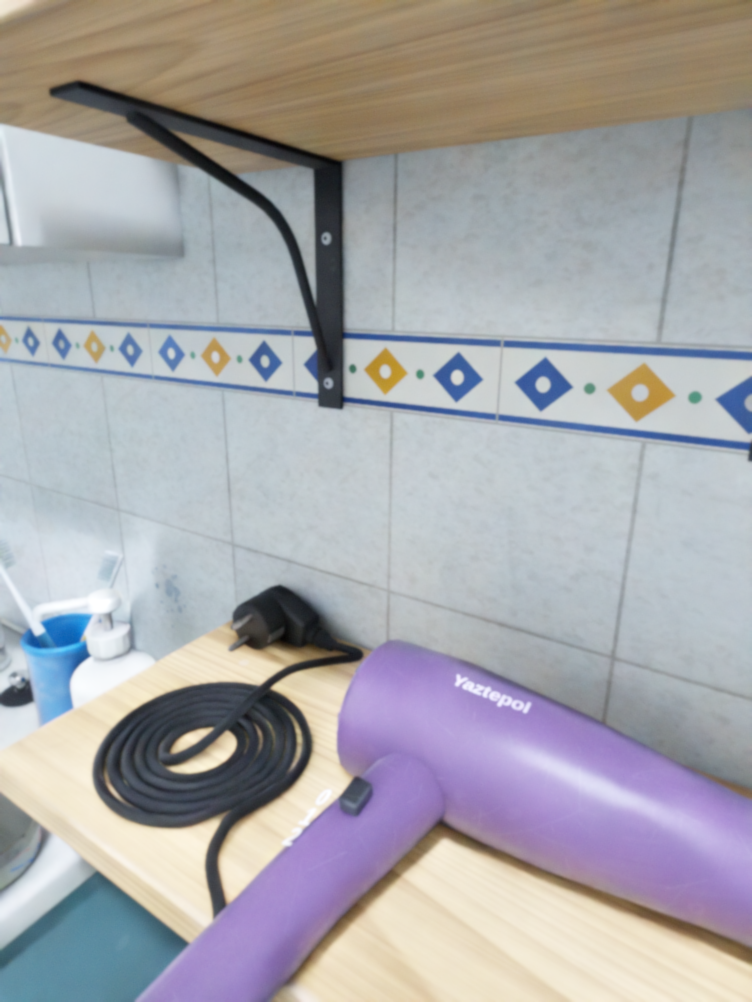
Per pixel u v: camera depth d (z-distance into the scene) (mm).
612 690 355
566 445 334
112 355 527
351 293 384
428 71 217
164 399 505
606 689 357
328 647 436
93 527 612
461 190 331
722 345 283
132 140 319
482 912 257
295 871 233
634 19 175
